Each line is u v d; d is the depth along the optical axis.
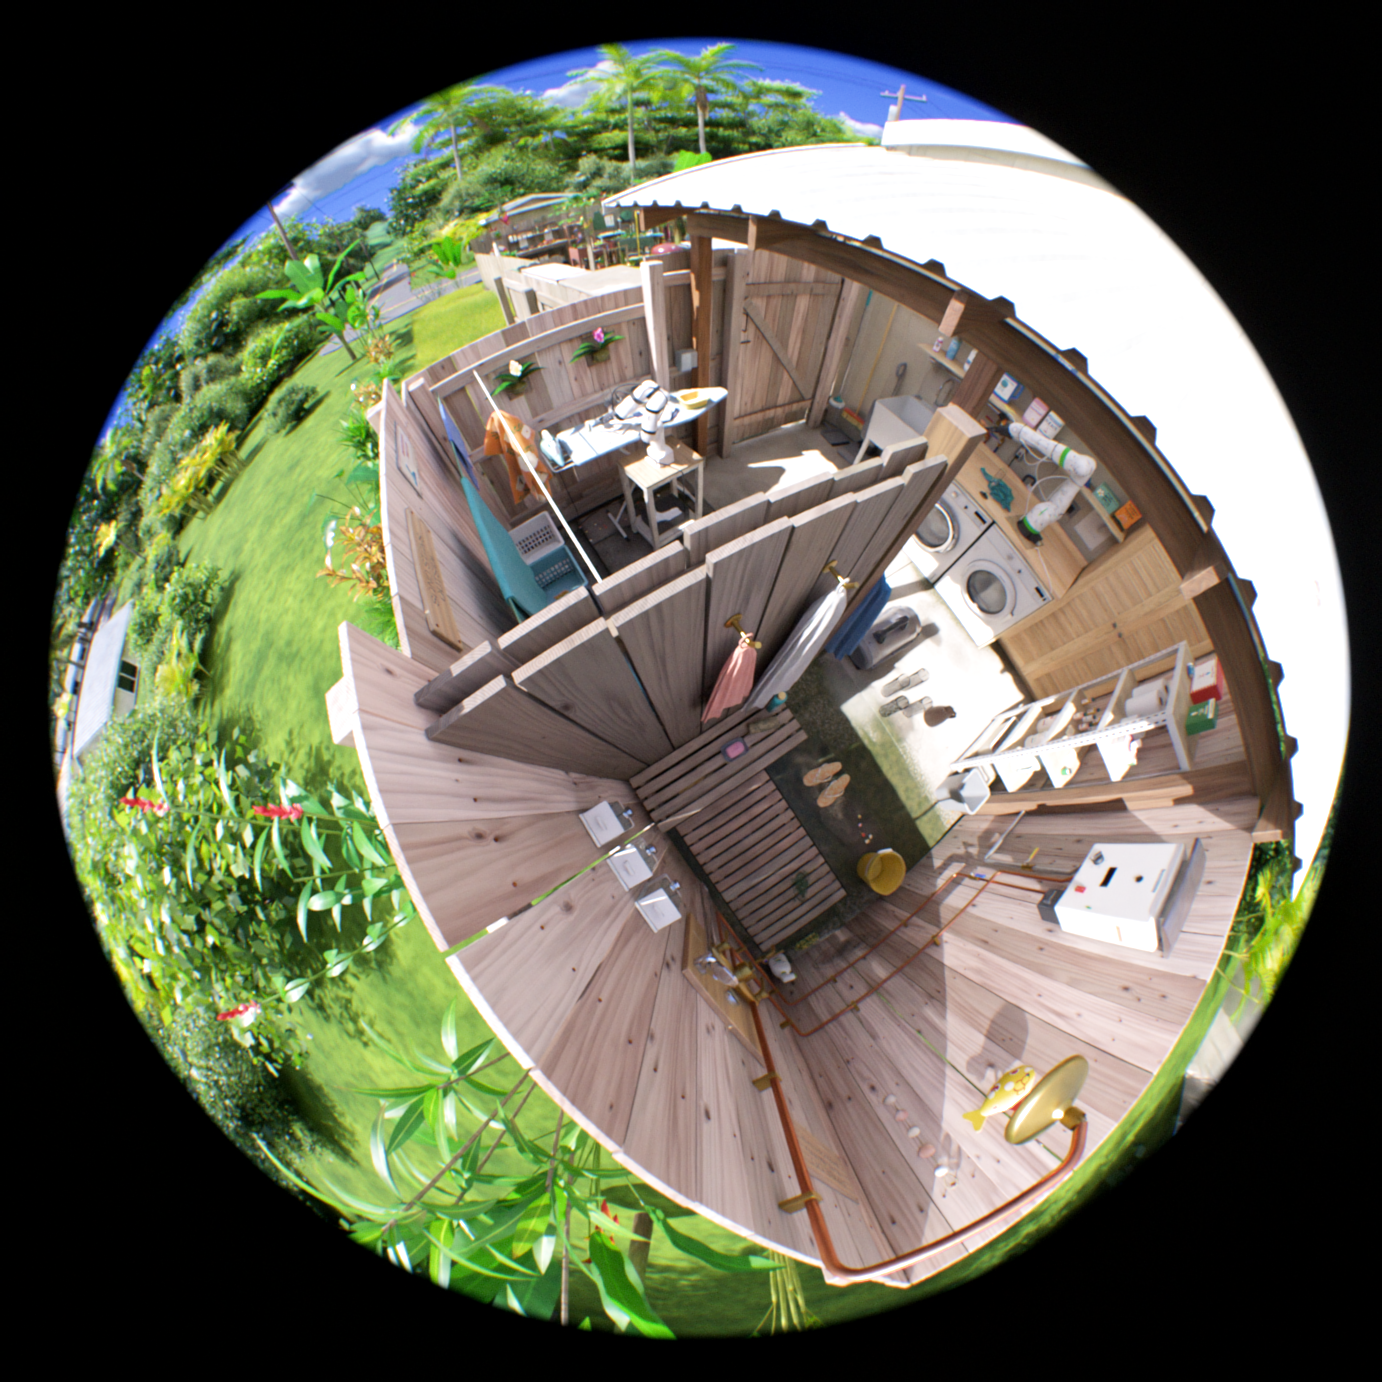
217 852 0.891
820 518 0.522
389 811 0.275
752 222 0.618
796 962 1.795
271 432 3.640
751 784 2.125
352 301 3.056
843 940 1.732
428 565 0.668
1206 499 0.211
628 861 0.823
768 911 1.919
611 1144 0.179
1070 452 1.081
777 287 1.528
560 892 0.516
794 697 2.266
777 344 2.020
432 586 0.645
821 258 0.764
